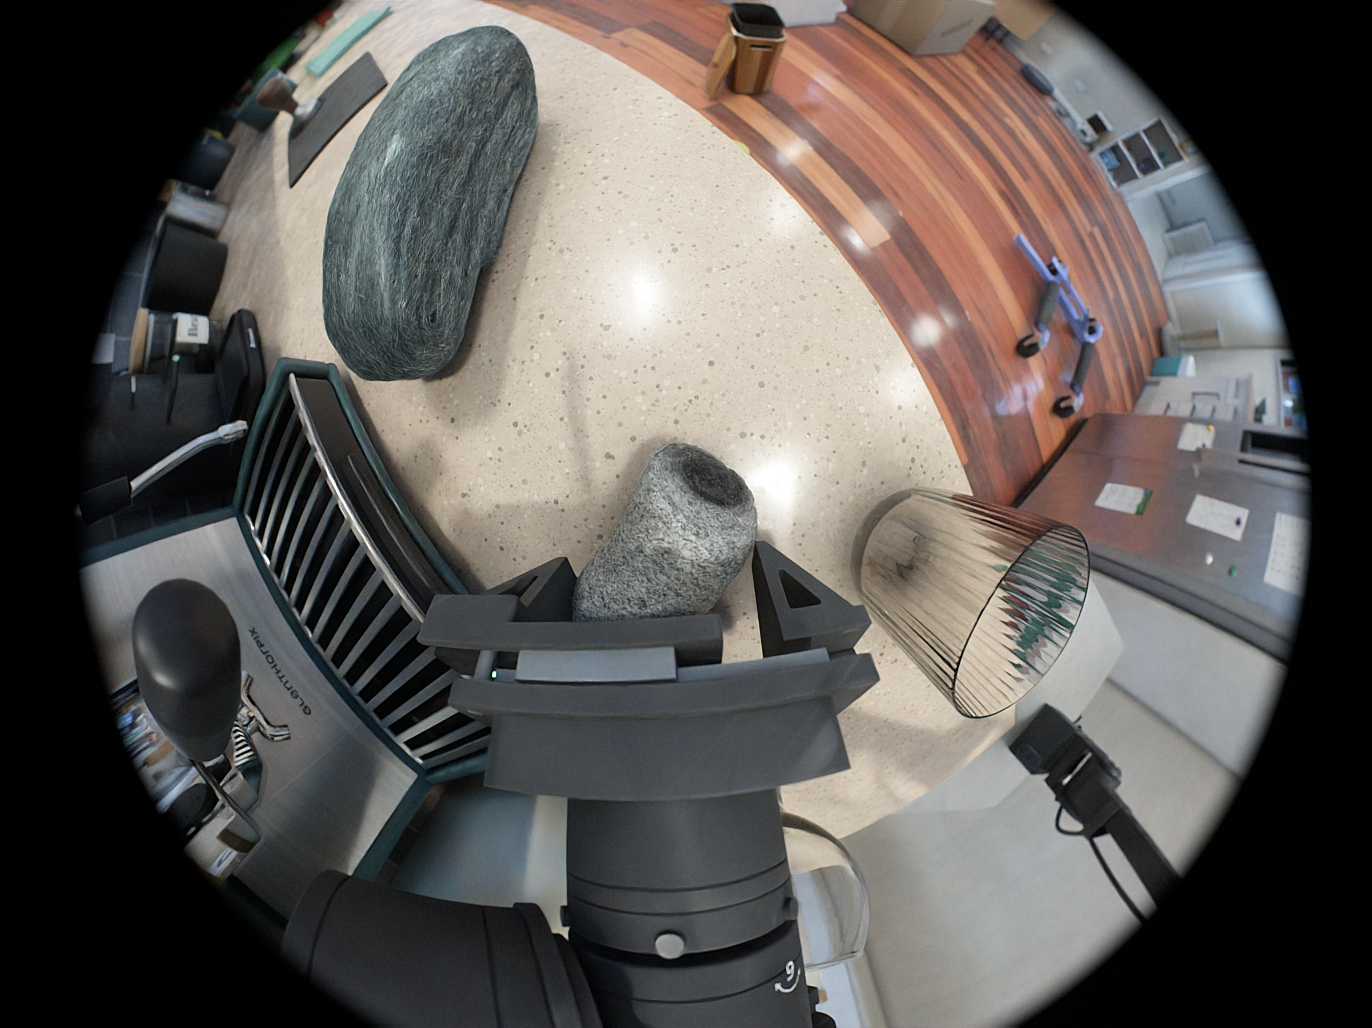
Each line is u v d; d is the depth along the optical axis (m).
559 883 0.090
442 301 0.103
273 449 0.112
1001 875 0.392
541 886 0.085
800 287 0.143
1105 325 0.896
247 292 0.112
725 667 0.076
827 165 0.825
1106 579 0.587
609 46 0.631
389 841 0.089
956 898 0.426
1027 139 0.646
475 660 0.079
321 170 0.094
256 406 0.140
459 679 0.064
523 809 0.135
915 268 0.913
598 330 0.146
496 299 0.141
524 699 0.062
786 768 0.053
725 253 0.139
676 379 0.152
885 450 0.160
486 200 0.103
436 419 0.153
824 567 0.172
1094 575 0.641
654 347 0.149
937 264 0.904
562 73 0.102
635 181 0.128
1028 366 0.977
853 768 0.212
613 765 0.055
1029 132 0.622
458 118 0.059
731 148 0.124
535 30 0.082
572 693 0.064
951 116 0.688
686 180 0.129
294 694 0.098
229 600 0.080
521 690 0.064
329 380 0.125
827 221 0.884
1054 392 0.997
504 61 0.055
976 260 0.888
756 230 0.136
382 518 0.121
